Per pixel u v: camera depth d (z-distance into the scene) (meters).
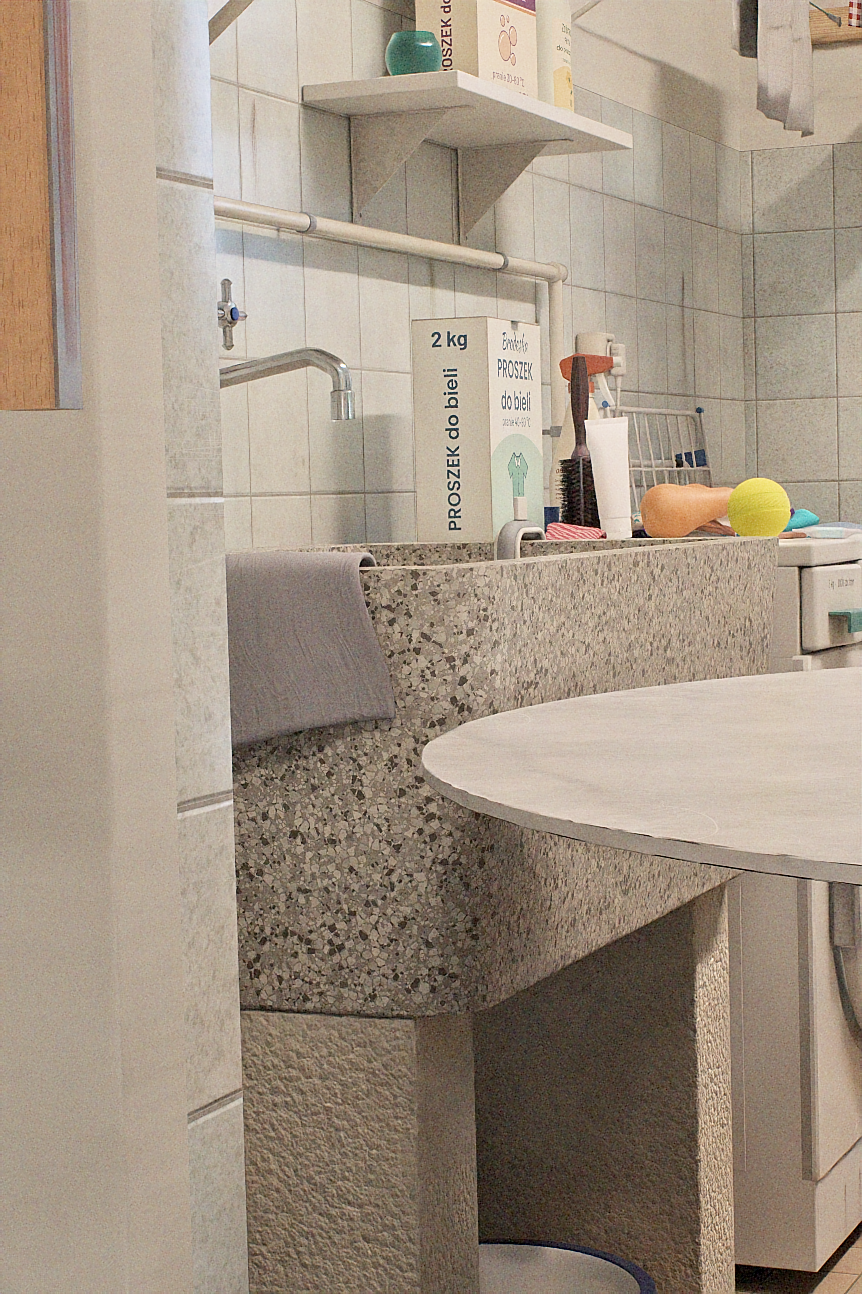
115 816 1.165
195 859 1.236
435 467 2.976
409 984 1.935
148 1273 1.193
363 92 2.927
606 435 3.131
